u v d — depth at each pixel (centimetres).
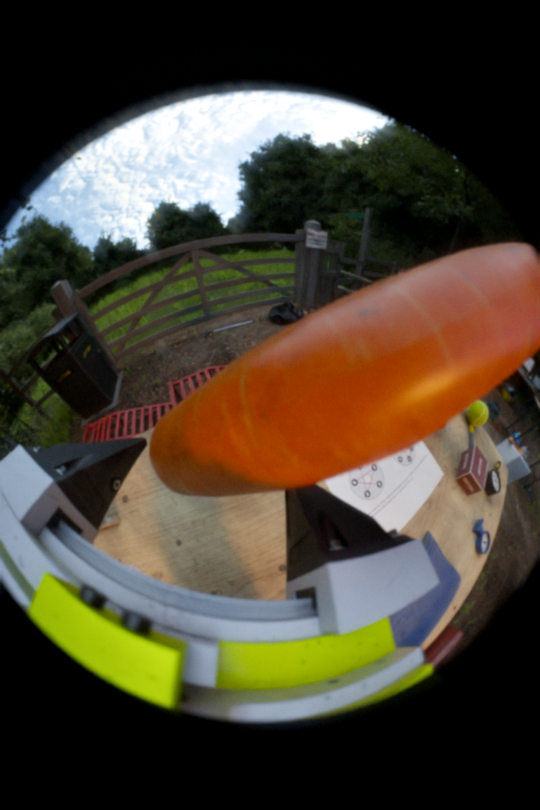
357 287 258.9
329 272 209.9
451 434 21.4
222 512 18.1
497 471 11.5
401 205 267.2
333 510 5.7
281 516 17.7
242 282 182.5
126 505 17.5
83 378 100.4
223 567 13.9
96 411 130.0
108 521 14.5
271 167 407.5
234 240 133.0
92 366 111.4
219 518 17.6
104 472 5.2
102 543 12.9
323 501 6.3
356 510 5.7
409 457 20.3
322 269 205.3
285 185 553.7
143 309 146.5
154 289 137.2
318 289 233.9
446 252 258.7
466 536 9.4
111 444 6.7
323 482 19.9
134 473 20.6
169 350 186.0
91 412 126.4
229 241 131.9
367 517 5.1
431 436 21.9
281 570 13.6
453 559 8.2
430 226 242.8
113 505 17.1
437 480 17.0
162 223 633.5
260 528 16.9
